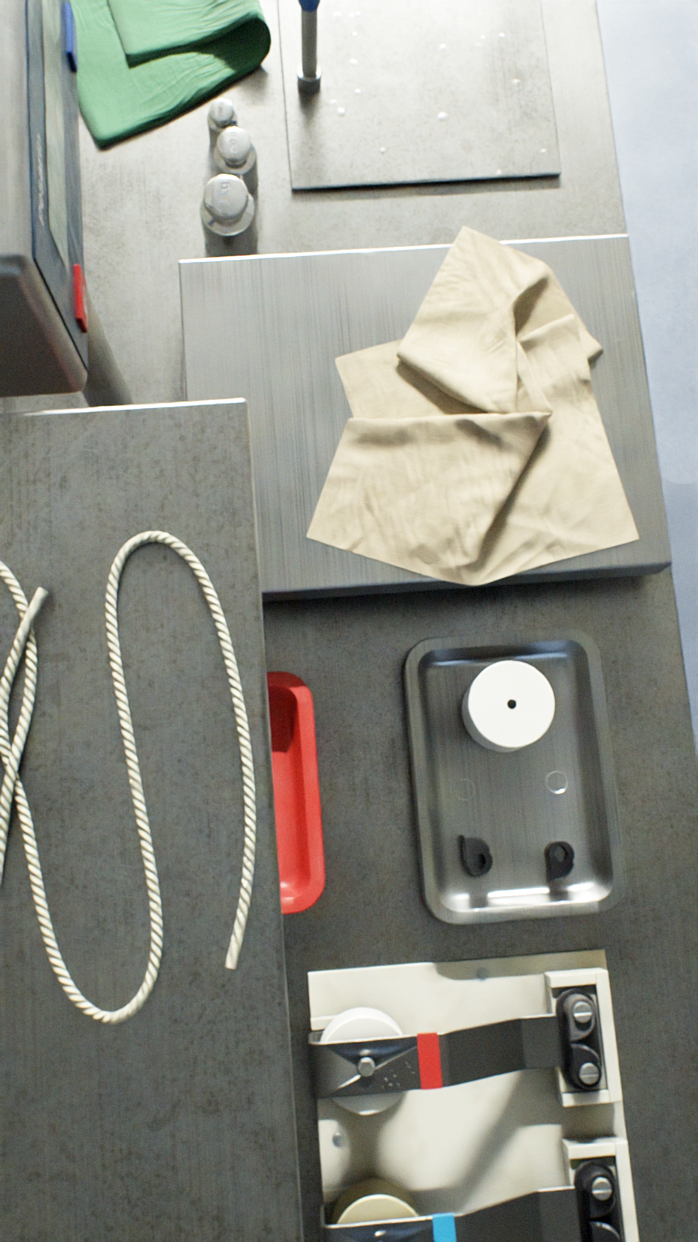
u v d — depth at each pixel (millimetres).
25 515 500
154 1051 460
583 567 967
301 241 1093
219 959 468
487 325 1001
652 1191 943
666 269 2057
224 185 1015
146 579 497
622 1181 913
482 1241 874
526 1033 934
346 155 1102
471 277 1012
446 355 988
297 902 949
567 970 968
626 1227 907
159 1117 456
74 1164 452
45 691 486
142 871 474
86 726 484
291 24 1127
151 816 478
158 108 1110
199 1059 460
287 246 1092
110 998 464
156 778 481
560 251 1020
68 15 614
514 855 989
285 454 979
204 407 512
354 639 1022
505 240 1099
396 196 1104
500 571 963
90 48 1116
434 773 998
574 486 978
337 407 988
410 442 976
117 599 495
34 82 516
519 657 1018
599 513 975
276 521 967
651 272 2055
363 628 1024
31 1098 456
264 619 1024
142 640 492
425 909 980
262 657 493
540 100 1119
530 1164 939
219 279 1007
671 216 2077
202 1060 460
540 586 1036
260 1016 464
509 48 1128
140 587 496
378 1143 939
